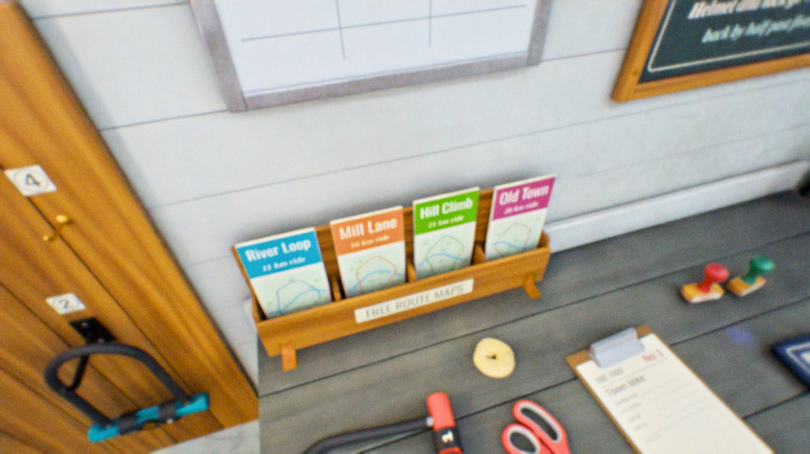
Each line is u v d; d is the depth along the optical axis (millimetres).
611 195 738
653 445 501
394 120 501
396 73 443
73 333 539
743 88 659
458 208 574
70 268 475
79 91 380
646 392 552
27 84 347
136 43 370
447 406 523
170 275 526
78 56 363
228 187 492
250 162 479
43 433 654
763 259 636
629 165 699
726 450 494
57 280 480
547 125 583
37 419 628
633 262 739
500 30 452
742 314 646
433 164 565
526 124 569
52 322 517
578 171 668
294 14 380
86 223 445
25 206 413
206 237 529
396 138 519
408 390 569
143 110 408
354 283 605
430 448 511
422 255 617
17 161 384
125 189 434
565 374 579
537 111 560
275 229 555
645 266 731
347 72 430
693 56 565
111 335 559
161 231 503
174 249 526
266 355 620
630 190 746
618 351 594
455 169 584
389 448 512
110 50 367
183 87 405
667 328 631
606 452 500
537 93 541
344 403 558
